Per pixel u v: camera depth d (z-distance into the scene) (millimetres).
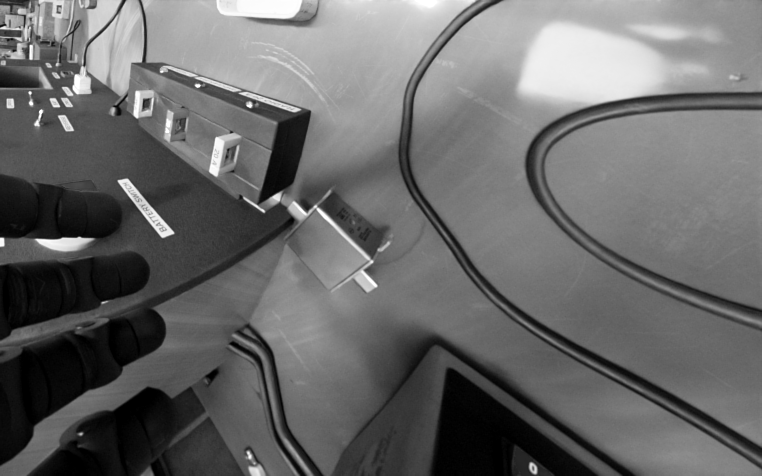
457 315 55
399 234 94
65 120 334
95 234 73
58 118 339
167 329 108
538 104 53
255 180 154
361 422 64
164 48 358
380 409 61
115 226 76
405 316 74
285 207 170
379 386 67
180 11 332
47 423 72
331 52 161
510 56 65
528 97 56
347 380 82
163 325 72
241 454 113
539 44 54
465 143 77
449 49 91
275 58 205
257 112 166
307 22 180
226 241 140
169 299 104
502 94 66
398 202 101
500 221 55
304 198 160
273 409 105
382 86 125
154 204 182
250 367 146
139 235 146
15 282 55
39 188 71
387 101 121
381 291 91
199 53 294
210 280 119
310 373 103
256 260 142
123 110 399
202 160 204
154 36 384
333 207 126
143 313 75
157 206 179
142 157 258
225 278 126
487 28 75
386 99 122
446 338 55
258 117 161
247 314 159
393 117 116
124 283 74
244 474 102
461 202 72
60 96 433
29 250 121
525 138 55
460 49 86
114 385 94
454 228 71
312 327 117
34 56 953
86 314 85
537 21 55
